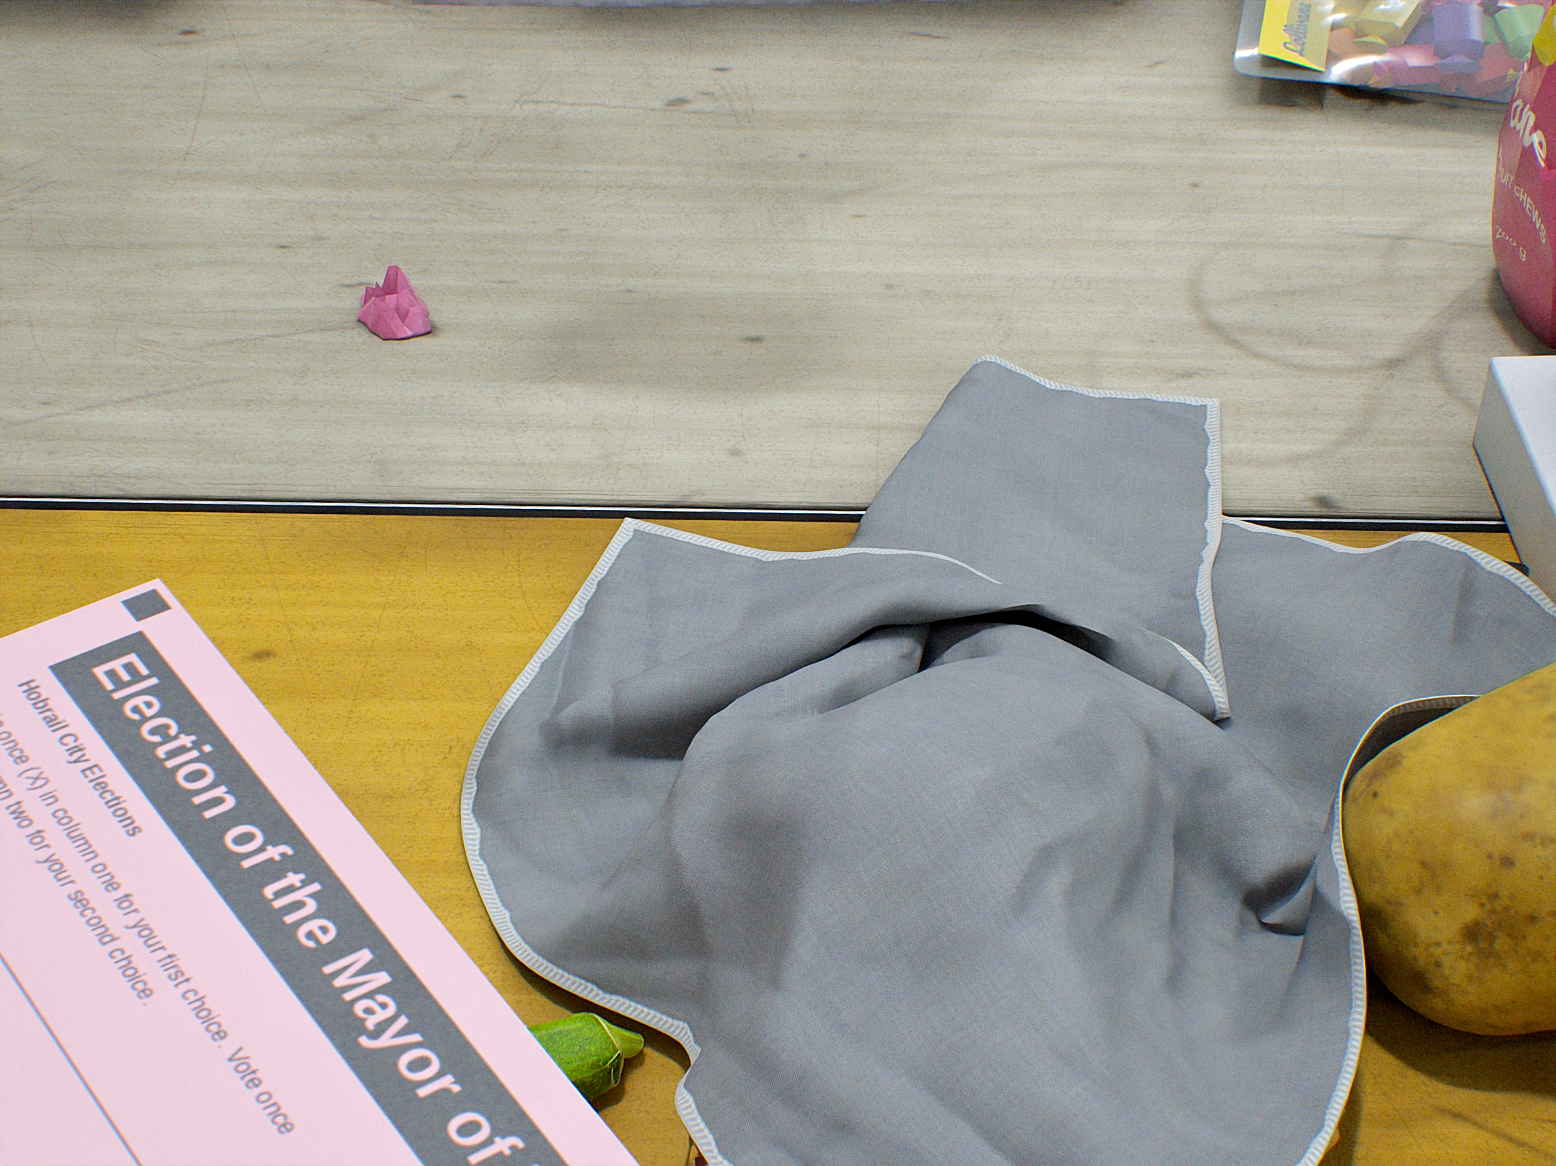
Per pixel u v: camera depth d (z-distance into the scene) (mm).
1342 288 916
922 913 641
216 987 477
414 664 777
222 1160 451
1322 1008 657
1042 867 653
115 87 987
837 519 832
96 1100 459
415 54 1008
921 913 641
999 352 887
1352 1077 637
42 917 487
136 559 806
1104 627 745
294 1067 465
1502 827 647
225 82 991
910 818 647
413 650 781
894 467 844
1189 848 713
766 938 649
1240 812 711
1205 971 695
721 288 908
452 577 803
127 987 477
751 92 994
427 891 716
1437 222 945
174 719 523
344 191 944
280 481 833
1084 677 707
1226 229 939
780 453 847
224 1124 456
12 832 502
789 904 646
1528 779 648
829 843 647
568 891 708
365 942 485
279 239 923
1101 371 881
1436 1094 676
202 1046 468
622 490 833
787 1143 622
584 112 982
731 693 738
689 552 812
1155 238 934
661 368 877
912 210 943
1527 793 647
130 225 926
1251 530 816
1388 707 743
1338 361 887
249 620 788
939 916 641
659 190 948
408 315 884
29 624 785
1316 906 672
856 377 876
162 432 848
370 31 1018
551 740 739
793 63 1009
